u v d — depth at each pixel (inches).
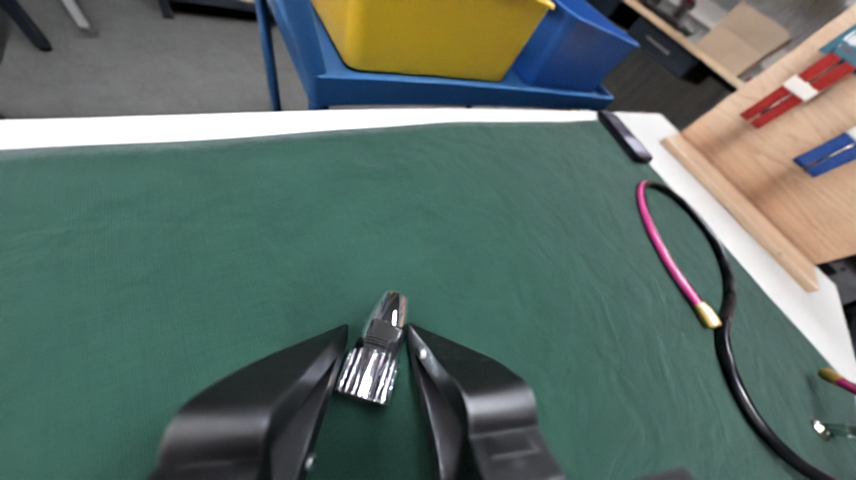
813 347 13.13
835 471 8.62
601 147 15.81
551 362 6.71
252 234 5.58
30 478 2.94
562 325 7.48
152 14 45.41
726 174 22.42
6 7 29.54
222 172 6.01
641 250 11.34
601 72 23.99
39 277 3.89
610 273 9.61
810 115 17.90
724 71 50.17
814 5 53.90
